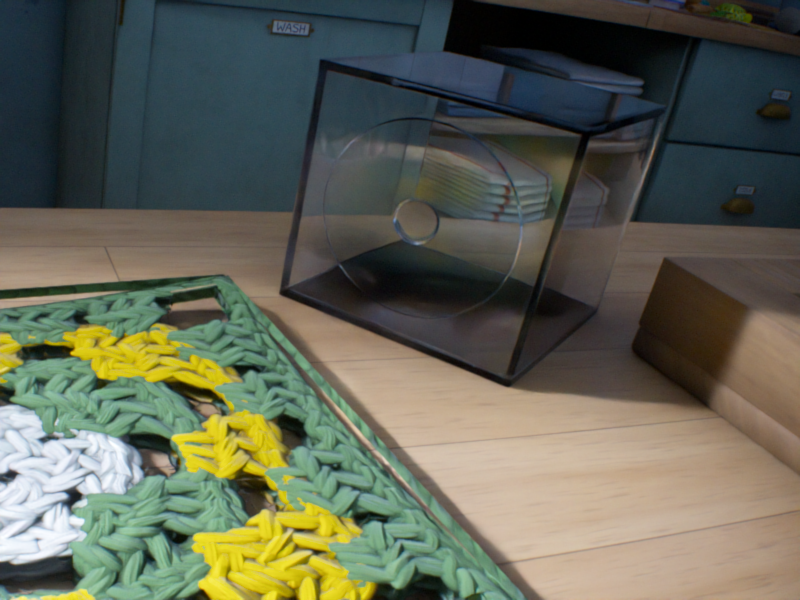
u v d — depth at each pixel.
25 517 0.154
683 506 0.192
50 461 0.170
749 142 1.886
